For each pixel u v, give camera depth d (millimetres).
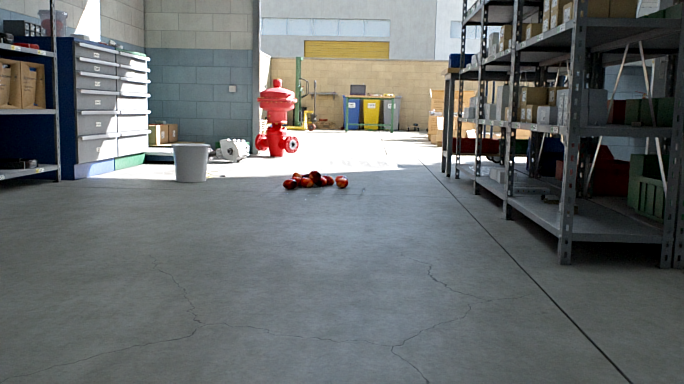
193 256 2348
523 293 1963
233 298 1845
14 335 1513
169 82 7509
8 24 4526
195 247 2499
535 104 3087
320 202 3775
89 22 6005
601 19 2232
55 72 4360
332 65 17846
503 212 3354
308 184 4447
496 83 17723
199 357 1406
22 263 2190
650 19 2225
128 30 6964
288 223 3064
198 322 1633
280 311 1737
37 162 4286
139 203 3580
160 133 6752
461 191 4449
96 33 6163
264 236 2742
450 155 5383
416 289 1981
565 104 2460
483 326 1652
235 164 6140
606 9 2295
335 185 4633
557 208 2922
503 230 3009
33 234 2675
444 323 1669
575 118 2355
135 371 1325
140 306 1752
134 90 5605
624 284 2095
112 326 1590
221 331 1572
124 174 5044
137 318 1653
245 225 2987
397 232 2900
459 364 1400
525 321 1700
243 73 7460
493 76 5286
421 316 1721
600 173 3388
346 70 17847
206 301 1811
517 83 3240
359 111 17514
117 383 1266
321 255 2411
